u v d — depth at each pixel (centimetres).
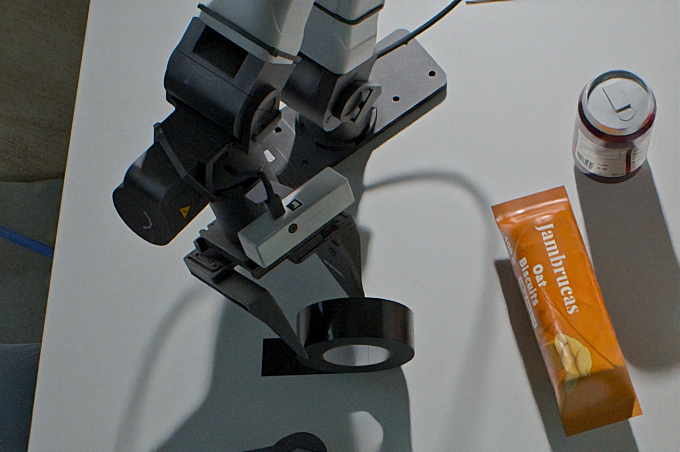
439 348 152.7
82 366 152.3
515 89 158.8
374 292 153.9
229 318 153.4
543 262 147.7
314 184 134.2
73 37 190.0
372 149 157.4
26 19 190.6
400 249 155.0
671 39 160.1
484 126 157.9
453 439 150.6
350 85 144.7
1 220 233.8
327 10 138.8
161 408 151.3
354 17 138.9
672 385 151.8
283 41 127.3
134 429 150.8
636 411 148.1
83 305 153.7
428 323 153.2
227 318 153.4
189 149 131.2
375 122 156.8
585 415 148.0
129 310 153.5
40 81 188.7
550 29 160.4
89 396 151.6
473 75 159.2
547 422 151.0
